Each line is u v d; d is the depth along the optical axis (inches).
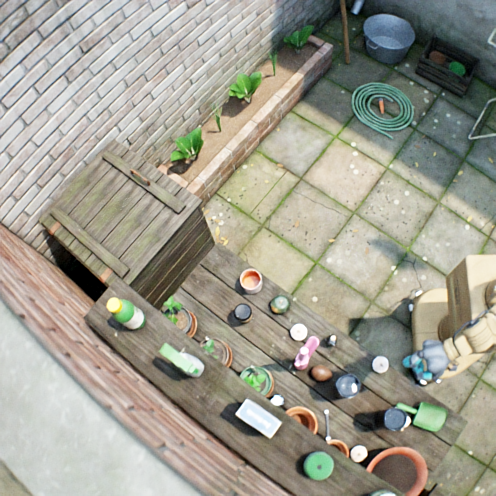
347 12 136.61
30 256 71.60
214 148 111.09
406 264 104.28
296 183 114.52
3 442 21.50
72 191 83.48
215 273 73.45
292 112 122.69
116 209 81.13
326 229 109.23
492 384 91.61
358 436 62.21
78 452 21.20
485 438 87.01
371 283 103.42
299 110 122.71
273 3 105.23
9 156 69.09
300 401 64.99
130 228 79.47
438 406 60.76
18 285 40.50
